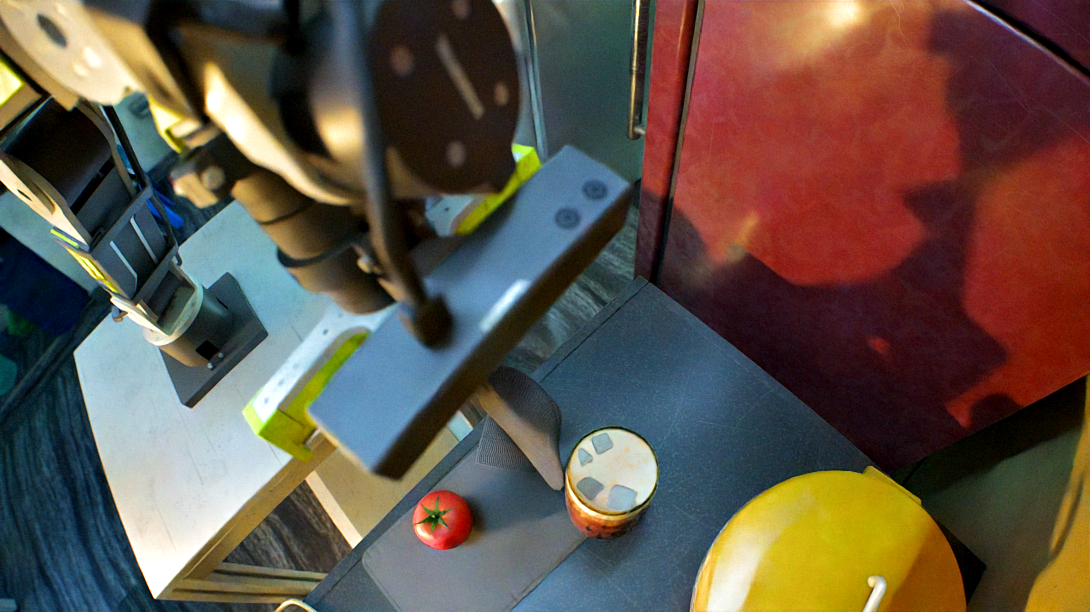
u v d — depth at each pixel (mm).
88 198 213
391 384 128
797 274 591
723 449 505
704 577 376
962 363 480
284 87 90
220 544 454
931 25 266
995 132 290
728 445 506
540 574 456
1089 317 322
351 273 163
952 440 573
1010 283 370
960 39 258
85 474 1295
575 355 543
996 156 303
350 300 181
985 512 532
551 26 890
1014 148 286
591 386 530
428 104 99
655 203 692
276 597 627
